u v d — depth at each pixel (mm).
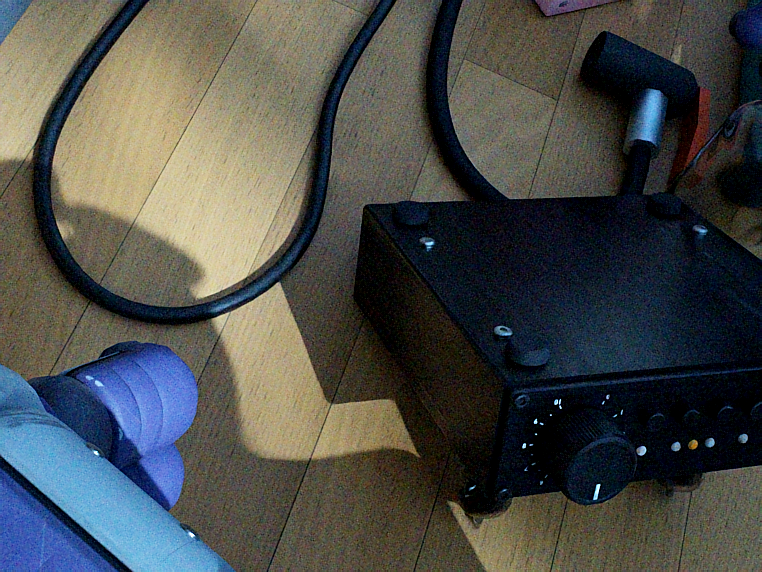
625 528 391
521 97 478
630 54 473
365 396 389
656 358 318
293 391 383
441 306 333
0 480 97
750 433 332
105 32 429
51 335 369
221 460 364
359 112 450
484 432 310
